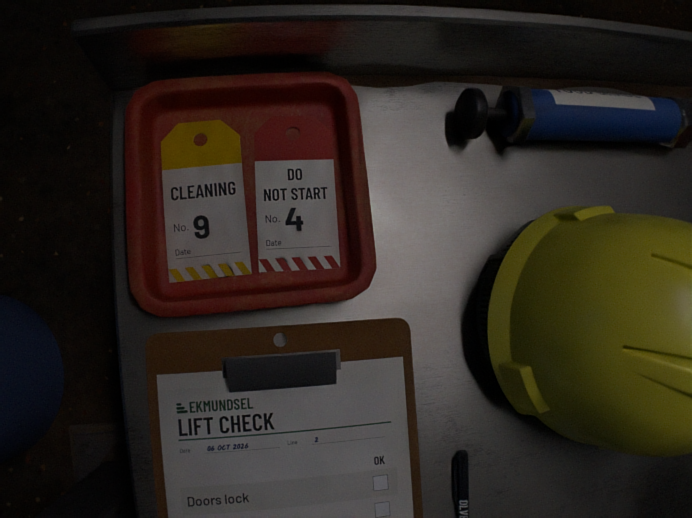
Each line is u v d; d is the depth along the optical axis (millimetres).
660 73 443
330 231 393
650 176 458
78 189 1181
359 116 382
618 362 276
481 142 430
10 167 1156
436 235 412
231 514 354
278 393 372
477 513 389
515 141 403
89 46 312
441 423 394
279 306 355
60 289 1145
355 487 372
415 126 421
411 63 402
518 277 356
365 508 371
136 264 341
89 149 1197
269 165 391
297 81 377
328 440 373
